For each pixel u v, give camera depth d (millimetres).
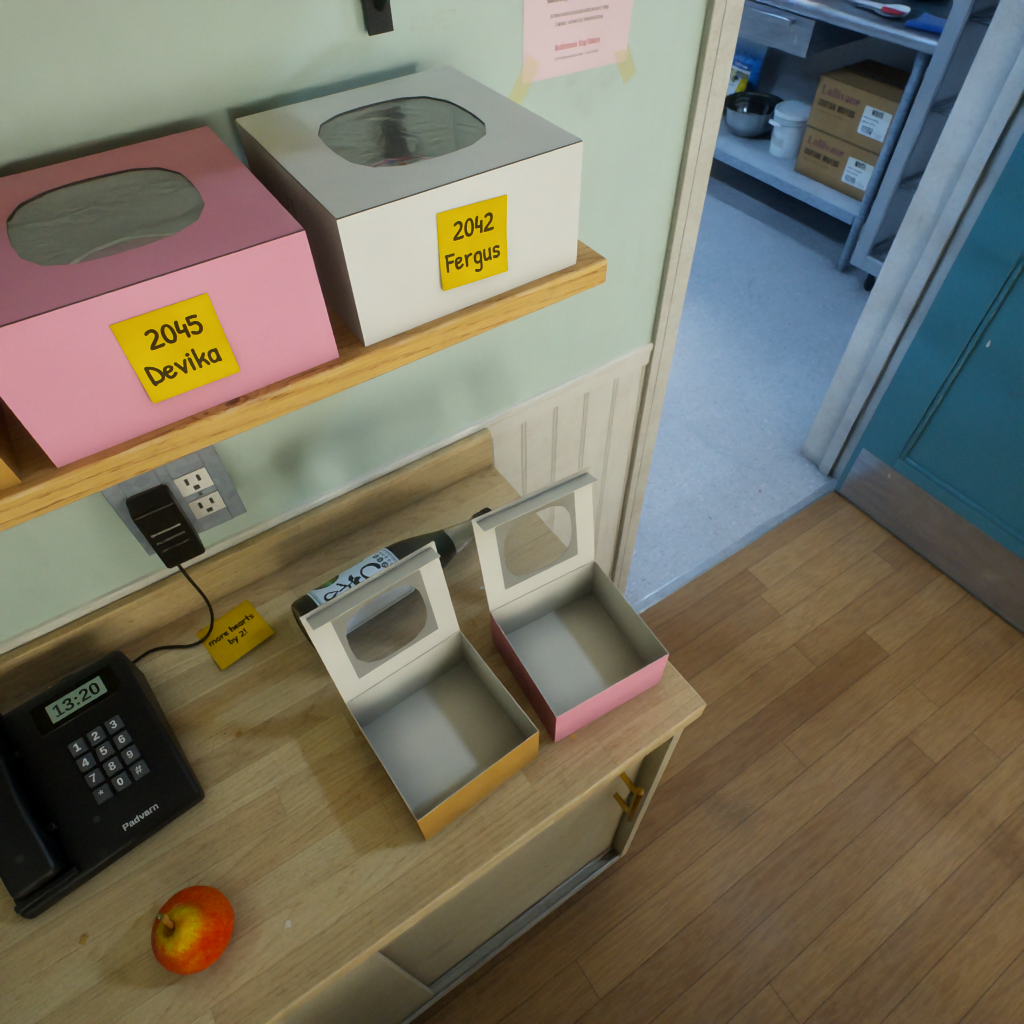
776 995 1354
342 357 512
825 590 1952
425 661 791
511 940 1334
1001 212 1435
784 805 1582
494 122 532
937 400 1749
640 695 818
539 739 787
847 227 3235
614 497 1417
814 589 1955
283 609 908
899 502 1984
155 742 754
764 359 2622
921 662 1803
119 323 407
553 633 874
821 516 2125
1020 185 1385
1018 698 1733
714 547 2059
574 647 860
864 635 1858
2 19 465
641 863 1512
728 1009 1342
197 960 616
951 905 1446
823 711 1724
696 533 2094
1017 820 1549
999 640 1838
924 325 1686
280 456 849
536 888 1255
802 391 2499
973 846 1517
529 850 992
